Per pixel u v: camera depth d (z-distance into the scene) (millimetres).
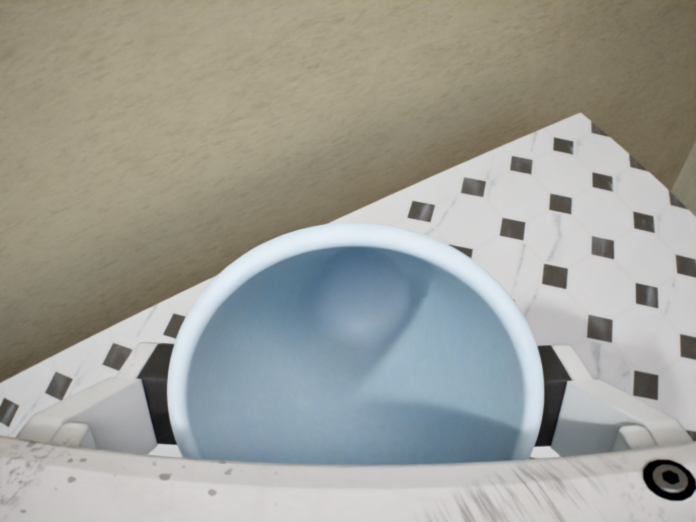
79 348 557
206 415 100
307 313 171
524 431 92
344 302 180
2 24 364
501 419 101
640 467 64
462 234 609
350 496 62
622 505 58
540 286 561
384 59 617
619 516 57
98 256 621
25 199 506
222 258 743
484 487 63
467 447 110
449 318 134
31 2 365
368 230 85
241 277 86
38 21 382
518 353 89
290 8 506
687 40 905
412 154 778
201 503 60
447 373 133
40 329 654
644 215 607
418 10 582
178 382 91
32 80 419
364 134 699
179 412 92
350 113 659
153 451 485
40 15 379
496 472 66
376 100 663
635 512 57
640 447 79
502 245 596
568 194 634
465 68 693
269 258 86
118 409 96
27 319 628
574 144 685
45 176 501
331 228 85
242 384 119
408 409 138
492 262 584
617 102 951
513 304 87
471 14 623
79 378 536
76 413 87
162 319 572
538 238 598
